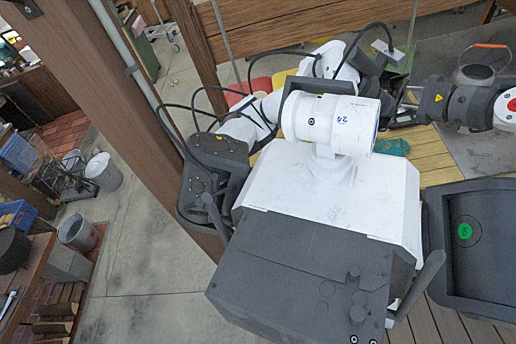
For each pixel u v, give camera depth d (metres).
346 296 0.264
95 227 2.201
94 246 2.078
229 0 1.014
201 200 0.336
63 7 0.375
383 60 0.594
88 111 0.524
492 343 1.123
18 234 1.484
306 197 0.357
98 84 0.479
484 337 1.140
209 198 0.341
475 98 0.517
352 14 1.056
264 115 0.689
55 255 1.660
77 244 1.946
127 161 0.642
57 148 3.198
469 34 1.016
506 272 0.254
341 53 0.545
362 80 0.571
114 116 0.538
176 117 2.817
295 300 0.274
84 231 1.959
